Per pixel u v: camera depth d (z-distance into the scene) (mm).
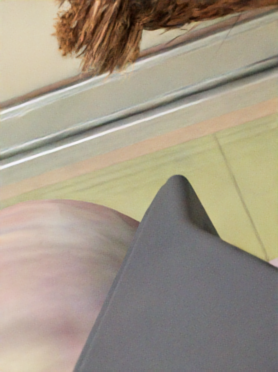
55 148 558
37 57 564
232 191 1159
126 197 1201
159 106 545
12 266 99
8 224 110
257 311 51
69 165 610
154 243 81
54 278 98
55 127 574
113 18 112
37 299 96
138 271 74
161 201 98
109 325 64
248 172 1142
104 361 57
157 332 57
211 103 519
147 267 74
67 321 96
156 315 60
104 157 601
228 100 516
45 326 95
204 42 526
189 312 57
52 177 618
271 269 57
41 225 108
